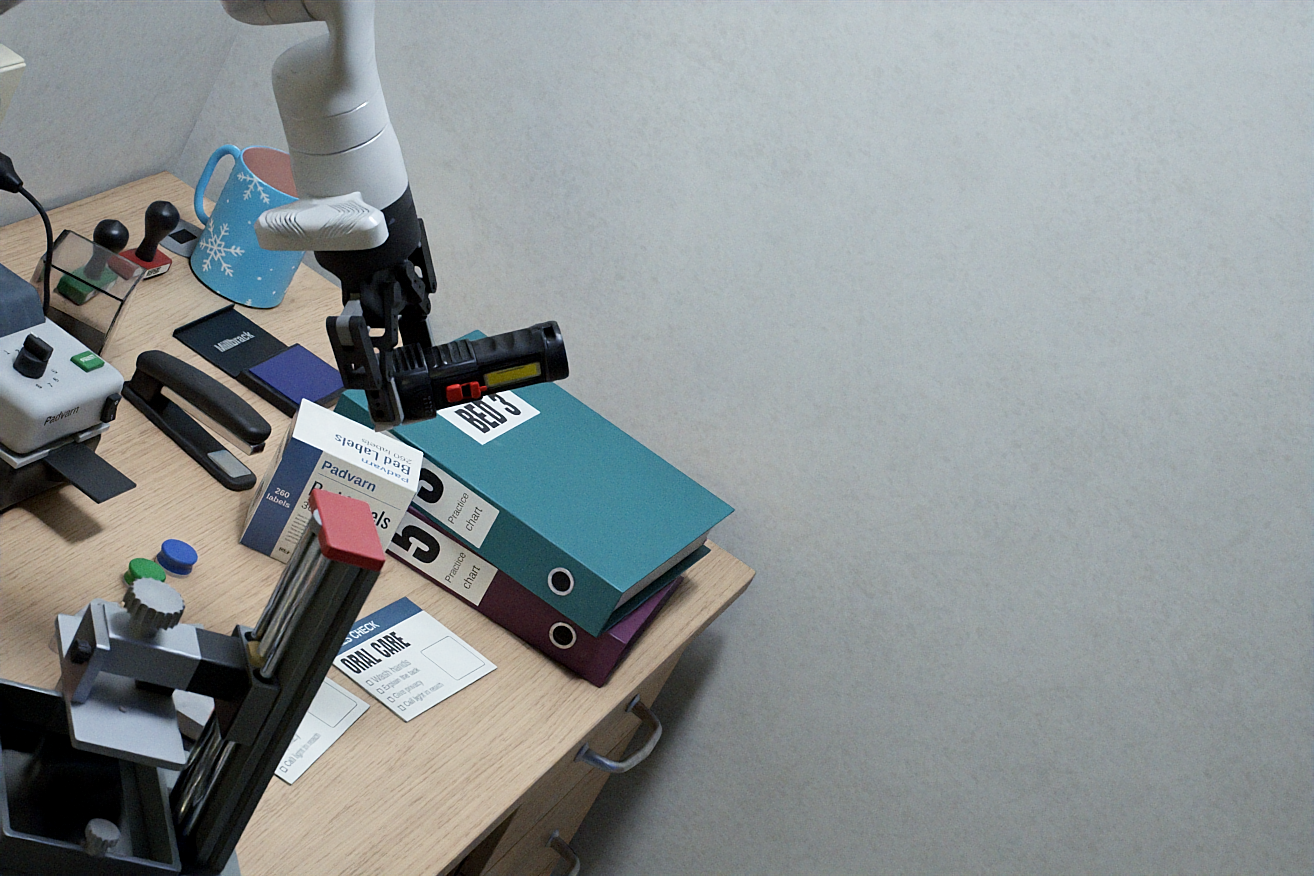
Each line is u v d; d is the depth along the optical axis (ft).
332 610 5.326
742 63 8.598
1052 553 8.660
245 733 5.441
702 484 9.012
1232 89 8.099
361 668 7.286
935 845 9.056
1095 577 8.631
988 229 8.464
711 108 8.671
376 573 5.305
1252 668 8.530
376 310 6.315
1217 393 8.348
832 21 8.465
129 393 7.858
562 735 7.503
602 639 7.750
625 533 7.904
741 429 8.915
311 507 5.373
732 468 8.961
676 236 8.822
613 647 7.748
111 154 8.847
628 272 8.910
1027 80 8.303
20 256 8.262
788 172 8.638
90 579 7.036
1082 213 8.350
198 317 8.485
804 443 8.853
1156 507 8.505
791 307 8.750
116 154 8.882
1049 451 8.578
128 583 7.075
